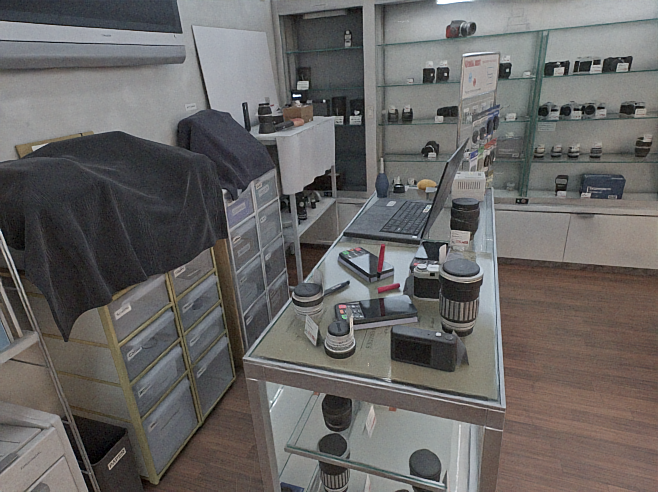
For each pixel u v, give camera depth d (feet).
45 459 3.703
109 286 4.137
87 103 5.210
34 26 4.248
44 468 3.702
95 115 5.326
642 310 7.950
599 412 5.833
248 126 7.948
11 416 3.883
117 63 5.282
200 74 7.215
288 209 9.565
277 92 9.957
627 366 6.618
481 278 2.460
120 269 4.193
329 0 8.947
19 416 3.875
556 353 6.980
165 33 5.934
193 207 5.327
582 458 5.210
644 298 8.311
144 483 5.269
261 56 9.018
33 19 4.223
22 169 3.672
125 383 4.569
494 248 3.776
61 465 3.847
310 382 2.462
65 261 3.770
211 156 6.417
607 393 6.136
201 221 5.407
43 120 4.713
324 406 2.940
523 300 8.494
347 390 2.391
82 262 3.782
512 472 5.085
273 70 9.692
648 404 5.920
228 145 6.586
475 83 5.609
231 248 6.331
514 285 9.053
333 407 2.894
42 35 4.326
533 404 6.019
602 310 8.021
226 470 5.348
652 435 5.463
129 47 5.363
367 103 9.496
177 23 6.130
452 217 3.923
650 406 5.887
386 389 2.295
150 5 5.626
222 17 7.703
